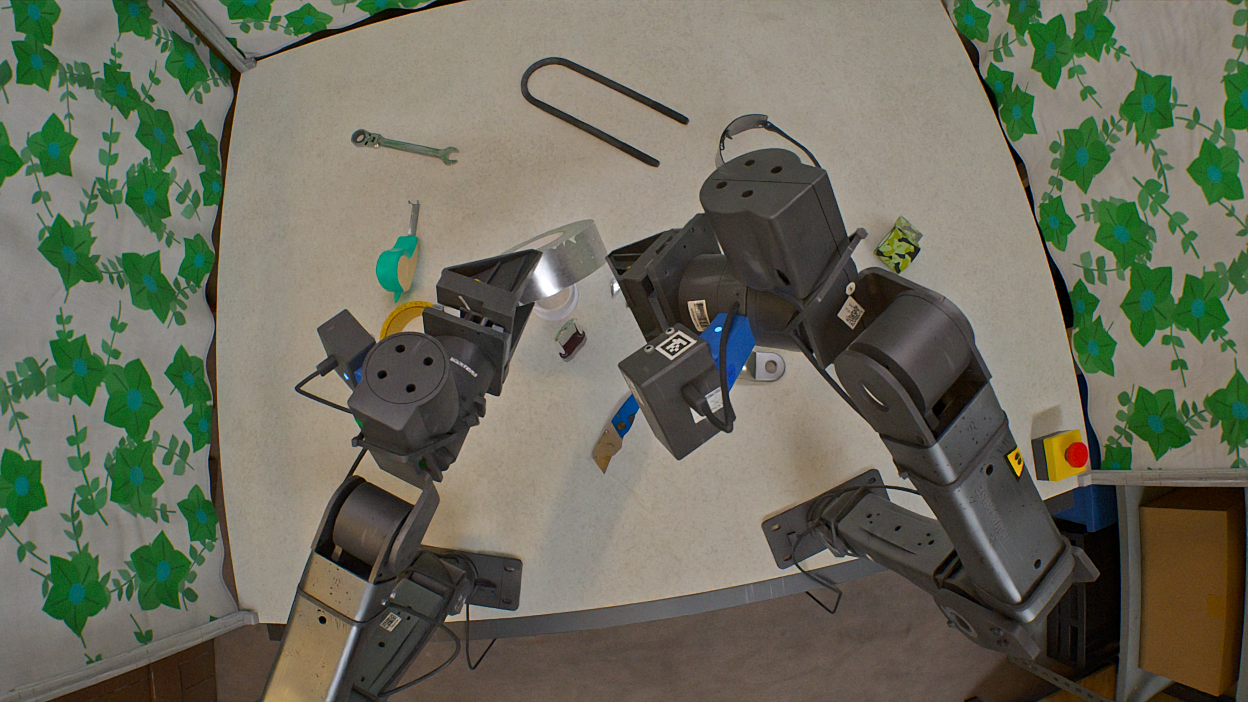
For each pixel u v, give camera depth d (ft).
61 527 1.482
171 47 2.344
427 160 2.822
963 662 4.217
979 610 1.033
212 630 2.088
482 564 2.389
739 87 2.840
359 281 2.706
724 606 2.354
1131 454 2.123
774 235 0.868
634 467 2.484
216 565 2.388
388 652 1.596
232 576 4.630
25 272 1.432
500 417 2.550
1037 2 2.160
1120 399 2.166
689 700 4.309
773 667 4.335
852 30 2.906
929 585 1.347
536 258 1.630
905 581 4.422
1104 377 2.302
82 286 1.748
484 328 1.440
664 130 2.800
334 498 1.190
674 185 2.737
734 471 2.463
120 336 2.017
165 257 2.385
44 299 1.547
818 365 1.082
